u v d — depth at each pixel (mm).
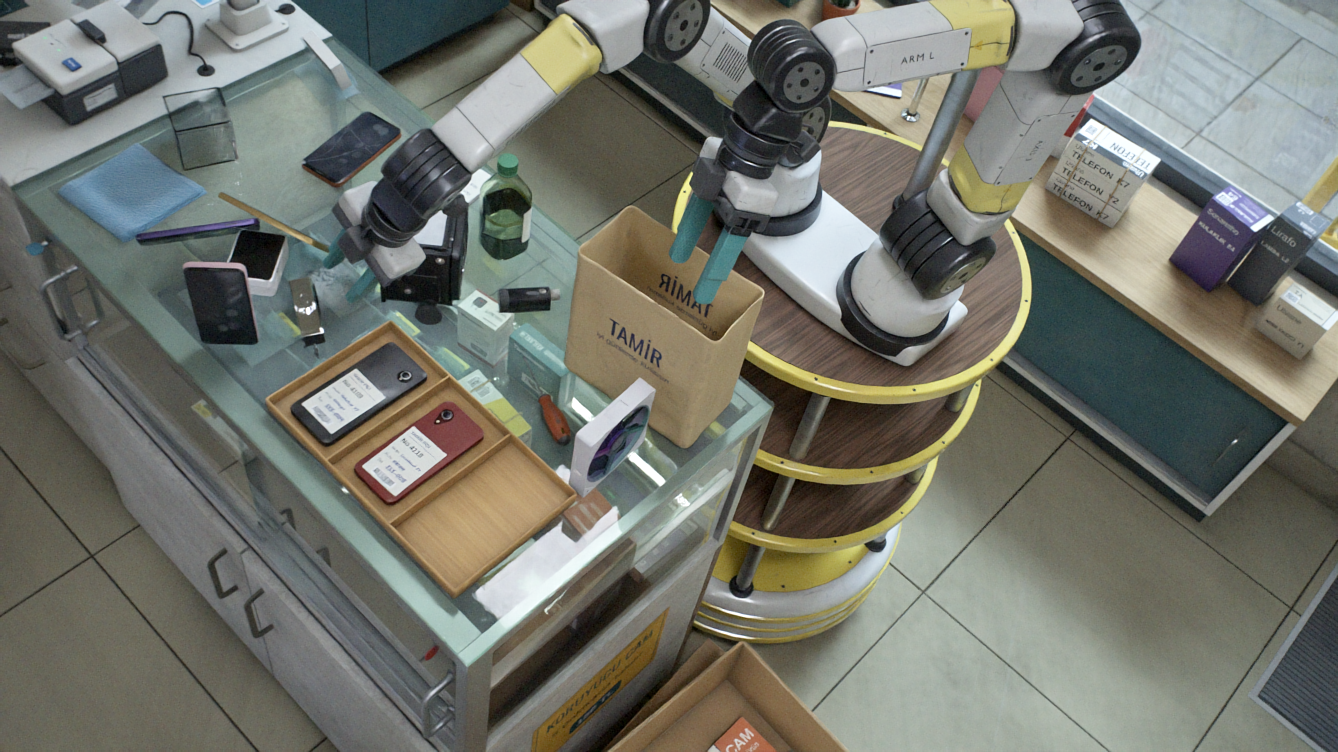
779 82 1224
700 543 1949
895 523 2193
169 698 2274
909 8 1273
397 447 1536
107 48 1791
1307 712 2580
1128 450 2810
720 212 1309
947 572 2663
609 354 1577
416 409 1586
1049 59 1321
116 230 1683
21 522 2439
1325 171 3298
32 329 2181
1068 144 2823
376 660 1758
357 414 1556
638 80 3332
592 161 3260
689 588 2011
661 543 1898
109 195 1723
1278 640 2677
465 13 3342
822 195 1893
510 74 1339
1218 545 2804
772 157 1288
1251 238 2482
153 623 2354
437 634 1422
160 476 1975
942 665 2530
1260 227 2467
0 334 2289
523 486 1540
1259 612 2712
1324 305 2490
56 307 1932
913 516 2736
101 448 2224
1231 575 2760
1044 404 2974
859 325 1769
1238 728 2538
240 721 2267
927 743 2425
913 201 1650
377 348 1634
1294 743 2535
